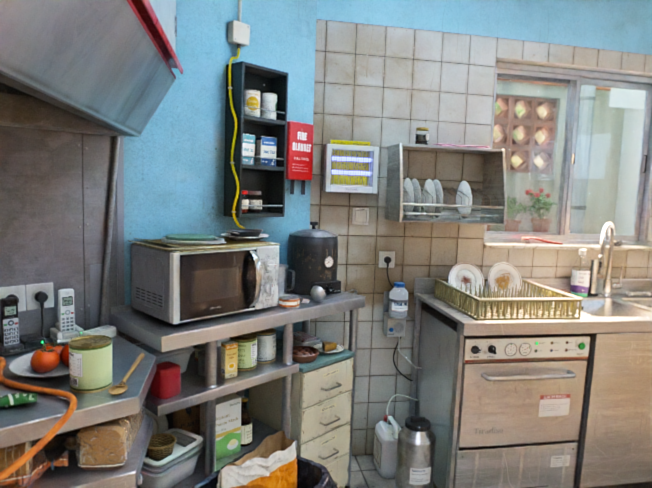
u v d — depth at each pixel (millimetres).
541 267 2792
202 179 2064
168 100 1919
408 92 2549
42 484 1161
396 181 2417
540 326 2135
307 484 1677
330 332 2624
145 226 1905
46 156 1628
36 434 1101
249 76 2171
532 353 2166
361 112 2520
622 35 2718
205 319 1798
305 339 2341
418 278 2653
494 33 2591
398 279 2655
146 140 1872
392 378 2714
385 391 2716
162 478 1646
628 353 2239
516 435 2200
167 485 1679
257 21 2180
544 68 2740
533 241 2848
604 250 2598
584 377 2226
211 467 1783
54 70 898
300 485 1676
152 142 1890
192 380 1808
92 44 985
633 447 2304
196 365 1960
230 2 2071
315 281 2247
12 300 1506
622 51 2728
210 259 1743
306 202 2509
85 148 1714
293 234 2270
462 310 2264
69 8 823
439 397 2370
